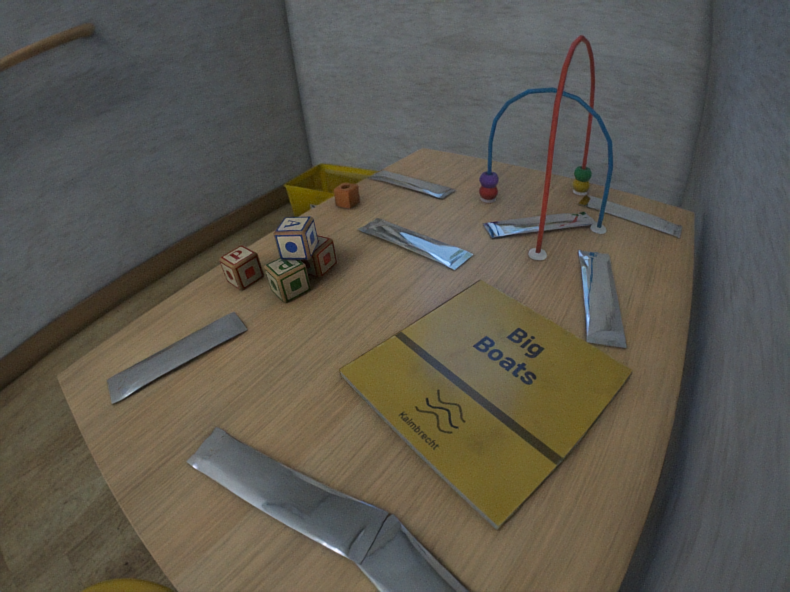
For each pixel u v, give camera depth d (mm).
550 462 229
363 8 1176
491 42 997
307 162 1764
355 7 1191
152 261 1304
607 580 165
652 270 384
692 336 358
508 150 1158
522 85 1015
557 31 865
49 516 605
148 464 256
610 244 431
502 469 230
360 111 1443
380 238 486
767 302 172
